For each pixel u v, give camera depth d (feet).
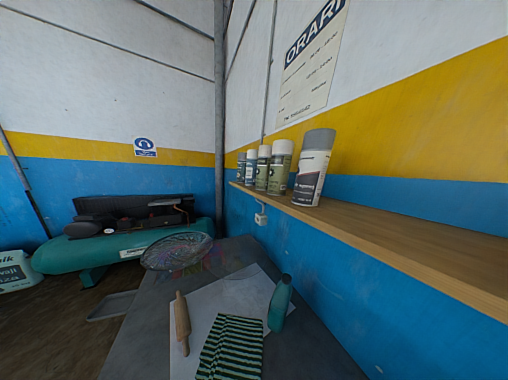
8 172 3.560
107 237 3.937
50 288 3.812
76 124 3.820
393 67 0.881
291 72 1.750
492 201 0.609
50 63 3.324
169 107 4.628
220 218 6.540
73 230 3.452
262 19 2.355
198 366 1.118
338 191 1.266
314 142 0.811
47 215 4.138
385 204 0.956
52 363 2.422
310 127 1.525
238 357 1.173
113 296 3.642
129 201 4.801
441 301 0.755
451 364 0.735
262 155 1.422
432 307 0.785
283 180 1.223
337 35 1.190
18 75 3.184
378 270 1.014
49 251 3.350
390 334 0.969
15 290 3.663
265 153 1.406
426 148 0.774
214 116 5.345
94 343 2.720
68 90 3.573
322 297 1.501
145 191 5.103
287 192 1.502
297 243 1.833
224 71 5.013
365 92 1.029
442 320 0.755
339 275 1.302
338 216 0.744
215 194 6.441
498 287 0.300
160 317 1.462
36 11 3.034
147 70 4.110
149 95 4.307
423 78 0.770
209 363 1.133
